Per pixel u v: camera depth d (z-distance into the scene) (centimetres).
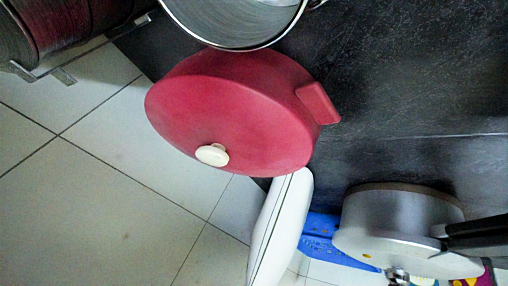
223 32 15.1
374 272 66.0
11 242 23.1
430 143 29.9
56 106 26.7
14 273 23.2
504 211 37.5
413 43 20.6
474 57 20.1
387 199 37.4
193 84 20.9
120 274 31.4
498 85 21.4
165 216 37.6
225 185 50.1
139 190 34.2
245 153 26.7
